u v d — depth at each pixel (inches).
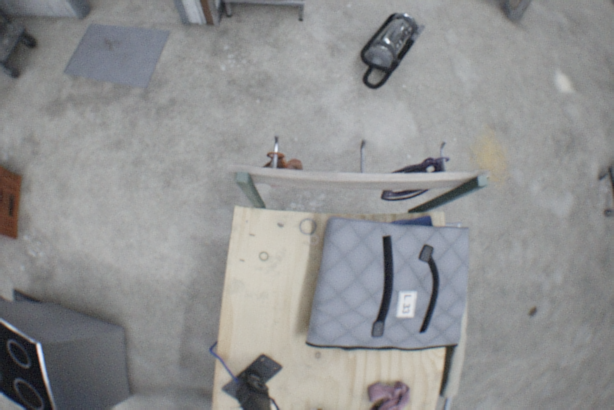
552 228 54.67
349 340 20.57
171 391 33.51
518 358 32.56
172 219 60.94
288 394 18.98
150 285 50.78
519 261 51.19
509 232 56.43
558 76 84.34
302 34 95.09
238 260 29.67
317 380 20.31
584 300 37.03
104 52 89.85
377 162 70.31
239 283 27.98
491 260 52.81
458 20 99.60
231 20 98.54
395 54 79.96
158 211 61.83
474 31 96.55
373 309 22.51
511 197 62.01
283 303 26.65
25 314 26.38
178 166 69.04
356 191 66.02
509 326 40.39
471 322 43.71
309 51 91.08
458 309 21.38
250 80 84.77
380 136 74.53
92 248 54.14
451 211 61.65
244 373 20.22
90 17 99.68
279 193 65.87
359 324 21.63
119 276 51.00
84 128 73.57
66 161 67.11
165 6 102.64
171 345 42.14
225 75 85.66
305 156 71.53
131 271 52.22
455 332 19.71
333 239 27.32
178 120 76.72
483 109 78.31
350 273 25.07
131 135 73.37
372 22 98.42
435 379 18.54
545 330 35.76
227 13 98.00
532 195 61.45
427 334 20.11
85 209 59.94
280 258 29.96
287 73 86.30
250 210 33.45
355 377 20.32
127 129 74.35
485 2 105.76
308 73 86.34
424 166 27.84
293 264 29.54
